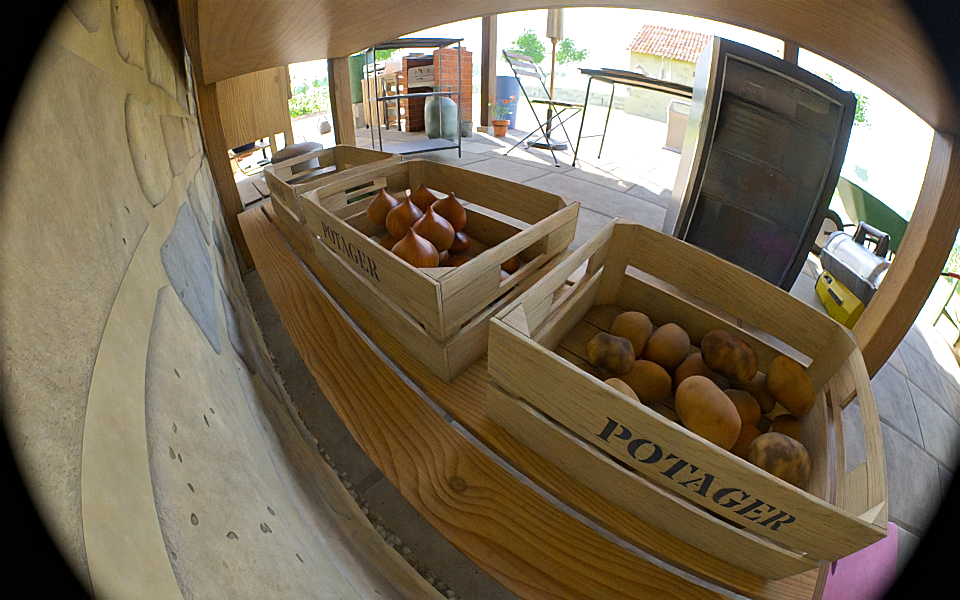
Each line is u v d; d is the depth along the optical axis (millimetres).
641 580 155
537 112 6382
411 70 2866
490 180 518
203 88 523
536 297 256
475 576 301
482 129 3230
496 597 273
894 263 157
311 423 491
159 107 180
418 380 347
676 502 164
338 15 360
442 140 2262
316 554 113
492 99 3046
